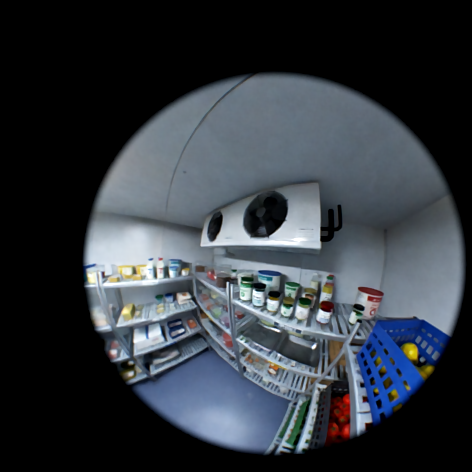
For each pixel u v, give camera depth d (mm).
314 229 328
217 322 775
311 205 327
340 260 695
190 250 1152
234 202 545
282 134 120
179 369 416
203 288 1425
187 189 321
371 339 141
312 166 234
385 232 463
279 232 396
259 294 540
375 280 535
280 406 333
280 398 450
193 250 1201
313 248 332
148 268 422
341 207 458
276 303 508
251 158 220
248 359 680
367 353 124
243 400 369
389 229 409
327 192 367
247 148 172
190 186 306
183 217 708
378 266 522
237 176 317
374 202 280
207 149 135
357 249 619
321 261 774
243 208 500
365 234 573
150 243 558
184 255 1066
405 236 246
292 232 369
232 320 620
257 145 163
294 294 703
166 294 754
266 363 670
